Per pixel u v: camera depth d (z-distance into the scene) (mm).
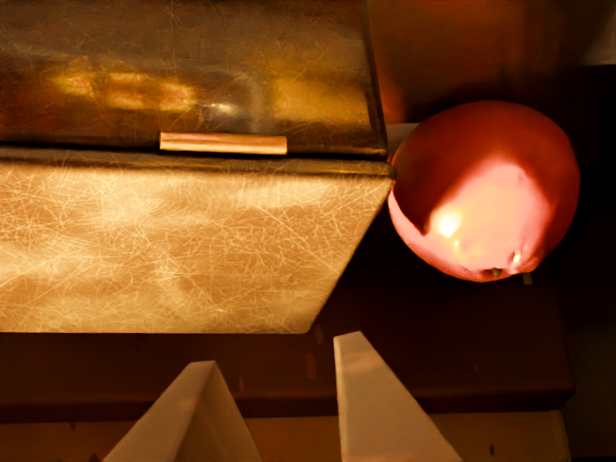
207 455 69
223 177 280
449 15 350
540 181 366
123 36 291
